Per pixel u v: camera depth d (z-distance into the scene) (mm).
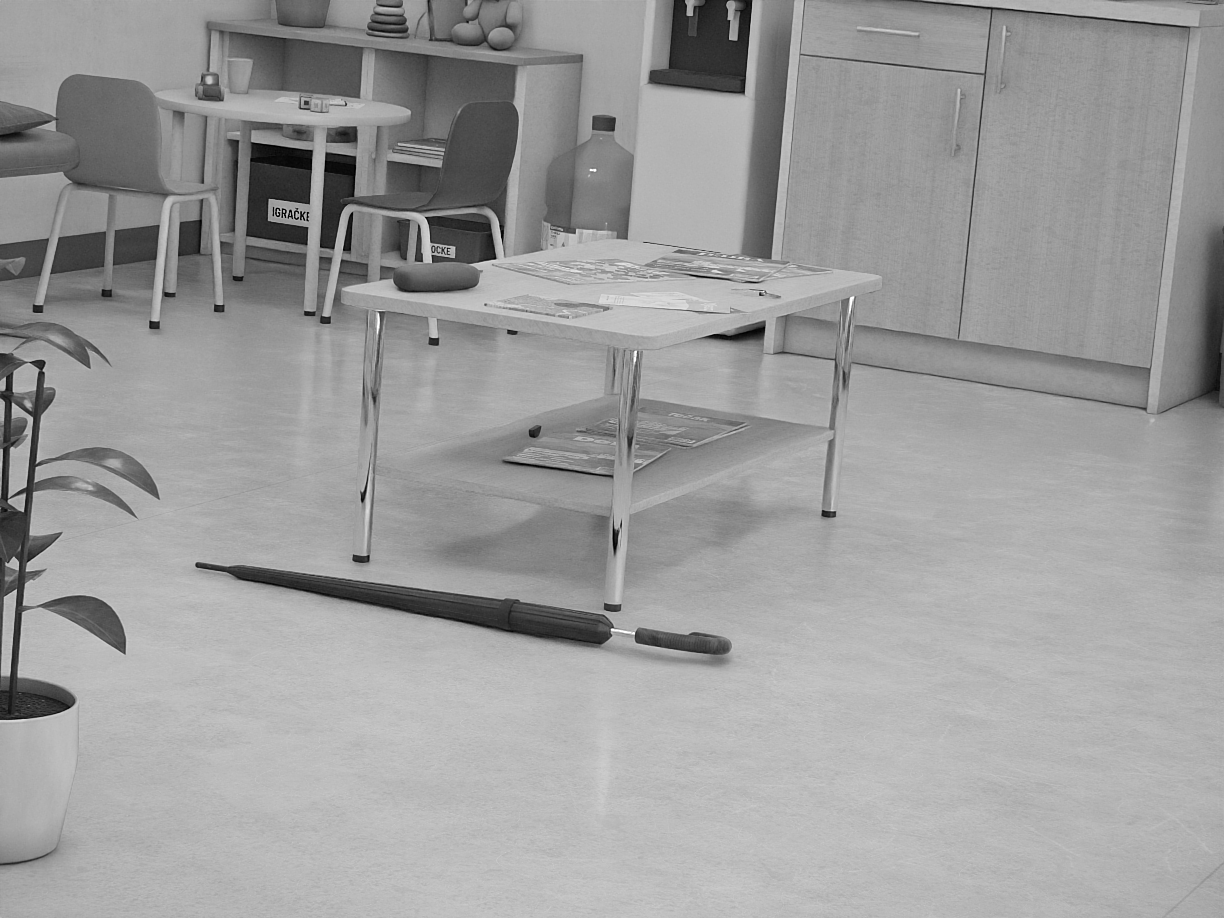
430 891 3412
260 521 5136
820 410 6584
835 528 5431
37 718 3358
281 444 5780
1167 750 4200
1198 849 3778
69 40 7558
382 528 5155
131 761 3793
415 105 8089
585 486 4842
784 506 5581
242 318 7190
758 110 7329
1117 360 6881
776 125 7437
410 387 6474
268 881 3404
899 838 3728
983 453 6241
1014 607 4950
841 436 5489
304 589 4689
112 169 6970
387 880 3437
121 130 6925
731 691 4322
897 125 7044
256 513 5193
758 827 3727
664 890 3476
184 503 5225
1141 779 4054
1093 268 6877
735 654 4523
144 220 7957
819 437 5426
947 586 5058
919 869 3619
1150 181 6789
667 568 5029
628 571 4987
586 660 4425
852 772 3983
